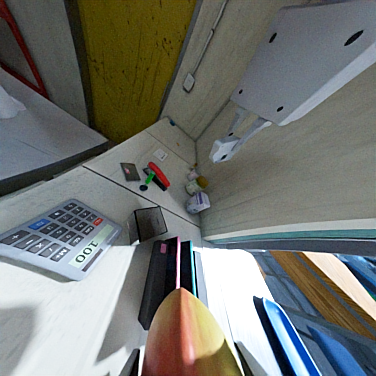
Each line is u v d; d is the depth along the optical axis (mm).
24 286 159
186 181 588
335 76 141
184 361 74
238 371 83
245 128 542
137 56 1015
